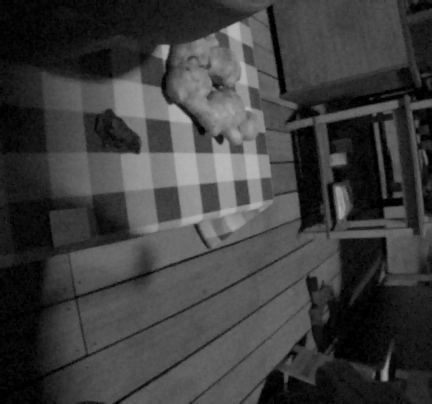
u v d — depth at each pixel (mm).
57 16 106
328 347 2541
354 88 2052
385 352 2522
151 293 1168
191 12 96
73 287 935
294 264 2114
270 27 2166
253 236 1757
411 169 1732
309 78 2002
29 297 827
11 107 158
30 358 809
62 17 106
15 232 156
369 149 4323
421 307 3227
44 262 872
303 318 2177
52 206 174
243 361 1585
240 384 1550
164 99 250
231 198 309
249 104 350
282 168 2087
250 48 364
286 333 1967
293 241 2130
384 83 1978
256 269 1743
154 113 240
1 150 153
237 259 1611
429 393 1823
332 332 2631
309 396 1596
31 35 123
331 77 1919
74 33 118
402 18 1636
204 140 284
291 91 2086
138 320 1110
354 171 3539
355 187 3512
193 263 1359
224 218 419
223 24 113
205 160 283
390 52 1698
